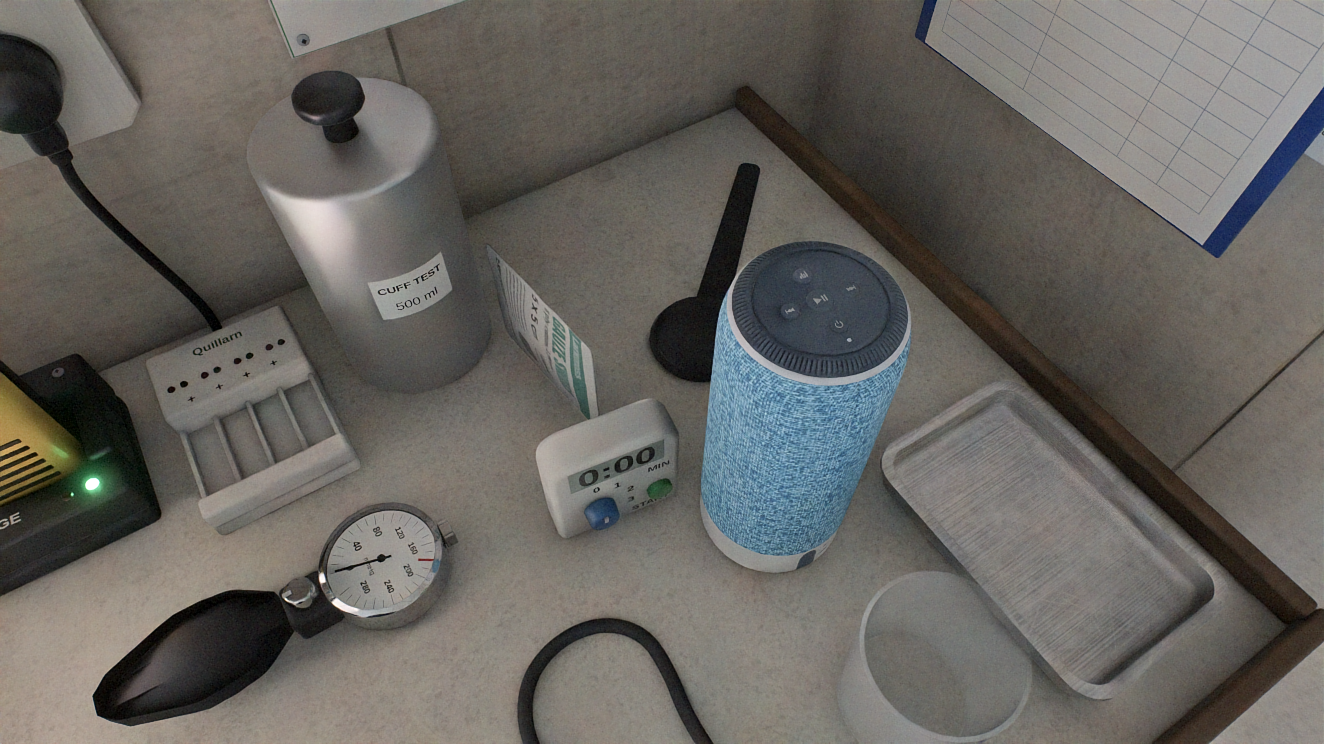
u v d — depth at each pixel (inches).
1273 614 16.93
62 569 17.42
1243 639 16.64
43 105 14.52
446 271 17.52
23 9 14.16
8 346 18.89
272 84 17.93
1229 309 18.91
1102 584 17.17
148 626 16.74
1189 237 17.30
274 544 17.74
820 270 12.62
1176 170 16.87
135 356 20.93
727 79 25.45
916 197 26.32
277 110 16.07
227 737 15.57
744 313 12.17
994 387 19.01
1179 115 16.31
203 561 17.52
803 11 25.15
